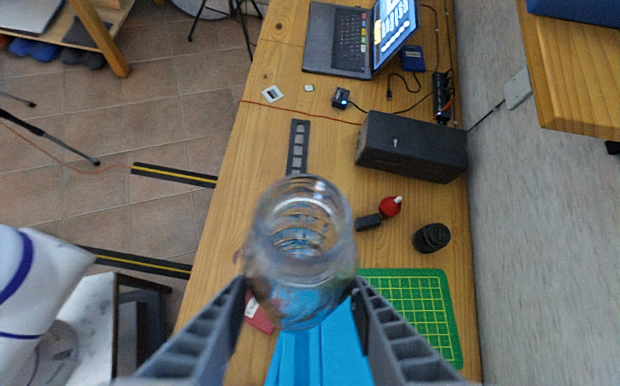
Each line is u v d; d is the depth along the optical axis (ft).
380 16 3.413
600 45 1.095
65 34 5.543
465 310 2.461
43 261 1.977
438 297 2.474
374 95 3.258
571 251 1.784
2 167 5.102
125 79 6.000
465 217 2.784
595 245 1.659
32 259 1.904
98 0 5.789
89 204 4.971
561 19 1.137
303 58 3.328
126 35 6.446
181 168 5.350
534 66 1.088
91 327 2.657
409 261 2.582
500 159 2.529
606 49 1.089
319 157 2.906
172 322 4.397
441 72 3.375
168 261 4.718
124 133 5.537
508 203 2.347
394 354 0.328
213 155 5.500
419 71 3.424
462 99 3.319
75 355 2.539
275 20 3.585
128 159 5.337
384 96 3.264
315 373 1.853
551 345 1.809
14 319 1.920
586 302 1.656
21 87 5.737
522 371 1.972
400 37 2.904
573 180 1.849
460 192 2.881
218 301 0.427
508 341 2.119
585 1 1.063
